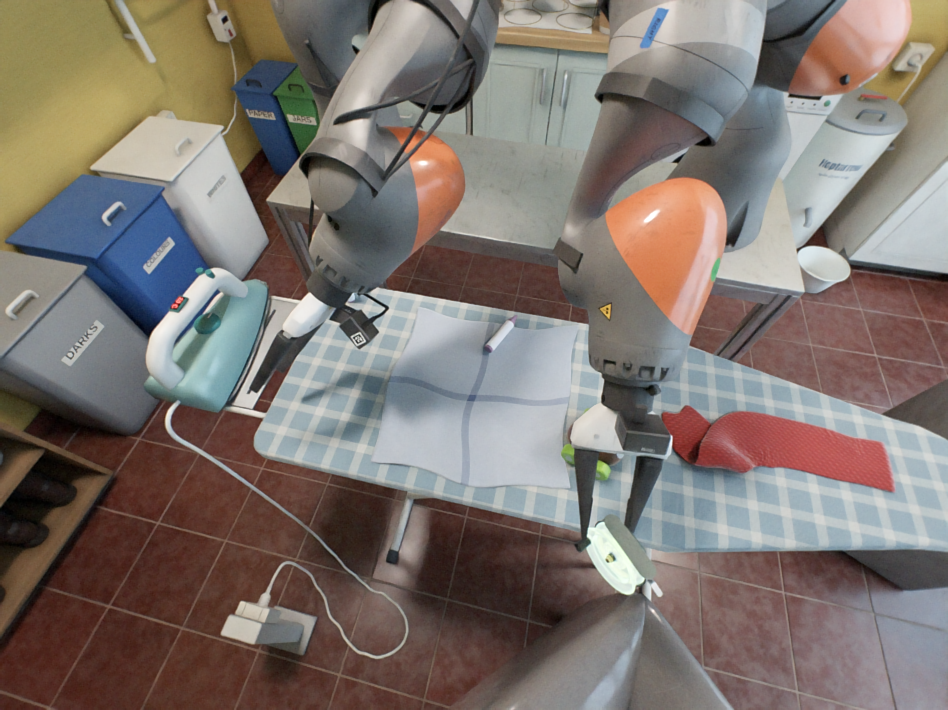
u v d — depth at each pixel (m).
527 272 2.064
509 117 1.658
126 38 1.658
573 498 0.627
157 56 1.791
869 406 1.672
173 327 0.632
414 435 0.680
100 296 1.380
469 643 1.270
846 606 1.315
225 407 0.721
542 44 1.416
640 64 0.382
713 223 0.393
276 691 1.213
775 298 0.880
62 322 1.281
